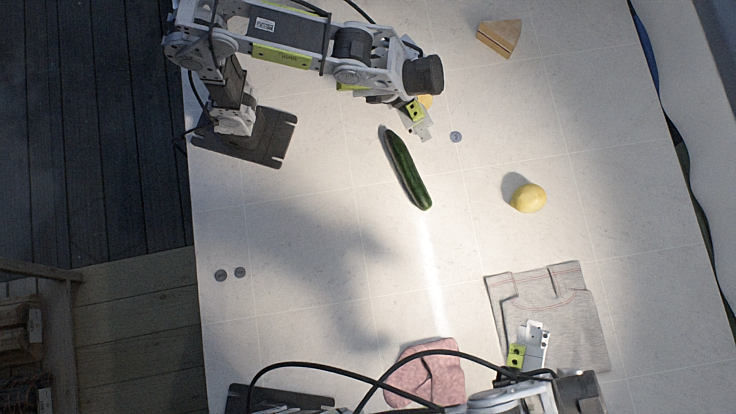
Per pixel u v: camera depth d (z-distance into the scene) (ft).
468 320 3.377
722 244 3.365
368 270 3.466
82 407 5.787
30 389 5.153
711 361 3.287
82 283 6.123
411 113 2.902
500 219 3.533
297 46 2.340
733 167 3.124
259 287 3.451
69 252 6.227
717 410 3.215
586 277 3.430
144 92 6.703
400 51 2.542
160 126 6.586
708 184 3.375
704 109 3.348
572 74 3.783
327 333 3.373
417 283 3.440
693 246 3.466
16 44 6.913
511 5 3.928
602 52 3.821
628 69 3.785
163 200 6.351
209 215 3.575
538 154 3.640
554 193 3.571
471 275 3.446
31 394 5.151
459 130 3.692
